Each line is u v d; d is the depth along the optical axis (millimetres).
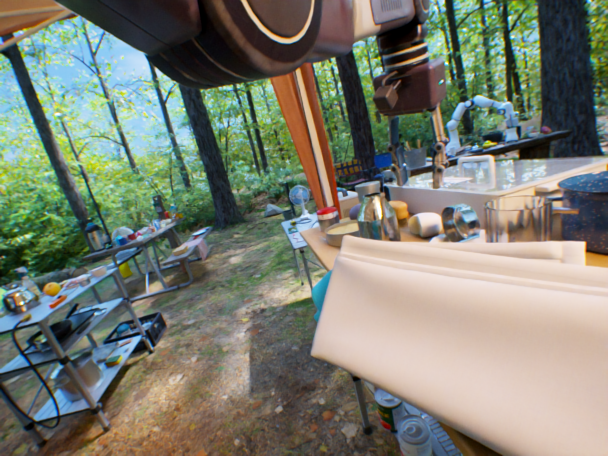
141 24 112
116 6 101
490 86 18646
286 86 1156
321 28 167
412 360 179
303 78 1136
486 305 151
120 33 122
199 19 106
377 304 219
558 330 121
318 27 153
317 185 1297
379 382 191
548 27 3361
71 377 1168
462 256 190
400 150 458
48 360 1141
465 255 188
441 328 172
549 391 118
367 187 727
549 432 111
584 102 3322
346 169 6247
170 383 1535
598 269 133
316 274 2598
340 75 6908
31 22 911
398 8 257
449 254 197
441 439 610
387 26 250
